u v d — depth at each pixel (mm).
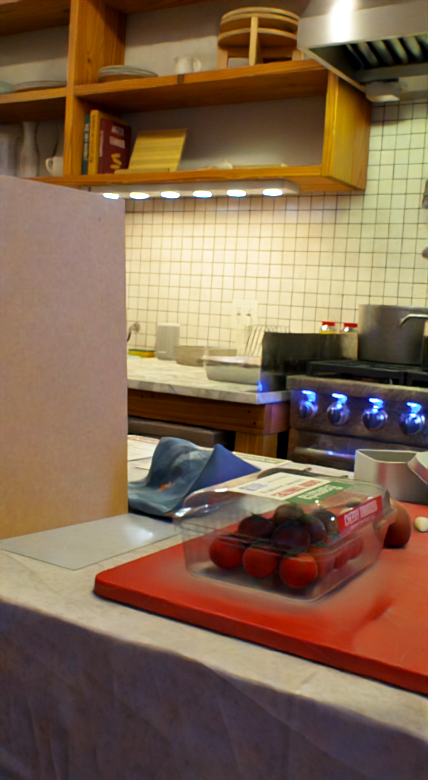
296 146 3140
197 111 3368
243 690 510
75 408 829
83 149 3382
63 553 735
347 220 3047
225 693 517
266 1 3191
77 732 583
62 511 819
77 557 726
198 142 3371
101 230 850
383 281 2982
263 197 3227
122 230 875
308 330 3145
